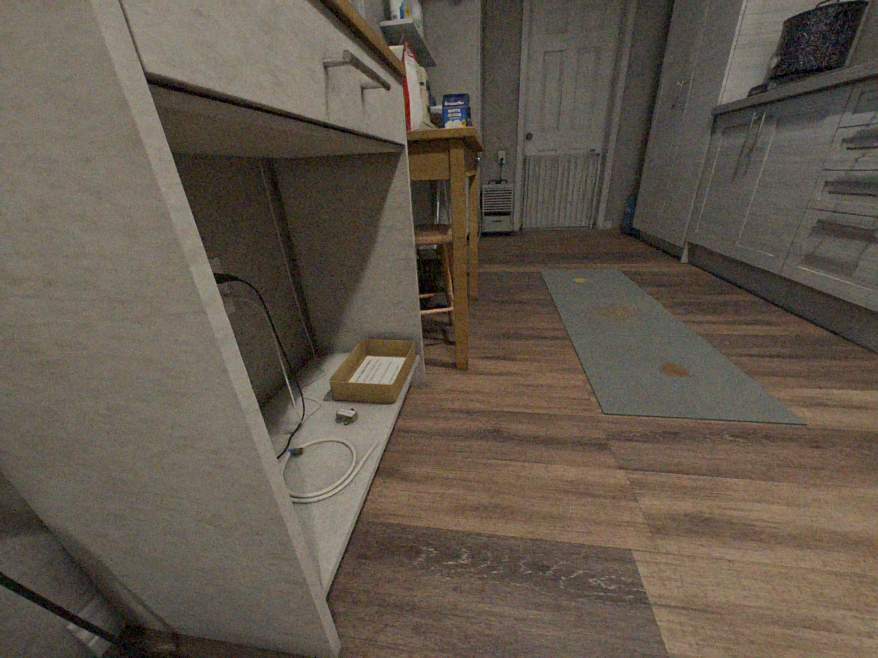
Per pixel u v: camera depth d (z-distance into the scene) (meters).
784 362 1.131
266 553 0.385
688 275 2.030
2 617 0.405
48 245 0.246
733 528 0.632
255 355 0.831
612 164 3.309
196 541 0.395
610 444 0.835
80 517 0.410
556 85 3.202
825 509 0.658
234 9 0.273
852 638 0.482
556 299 1.747
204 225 0.677
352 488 0.609
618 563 0.585
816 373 1.067
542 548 0.614
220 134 0.370
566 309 1.619
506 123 3.301
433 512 0.689
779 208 1.508
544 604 0.535
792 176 1.445
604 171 3.359
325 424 0.770
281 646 0.488
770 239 1.553
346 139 0.504
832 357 1.146
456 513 0.684
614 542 0.618
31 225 0.240
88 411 0.321
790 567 0.568
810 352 1.181
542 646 0.489
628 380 1.068
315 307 1.024
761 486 0.710
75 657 0.478
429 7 2.543
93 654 0.498
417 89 0.947
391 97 0.685
